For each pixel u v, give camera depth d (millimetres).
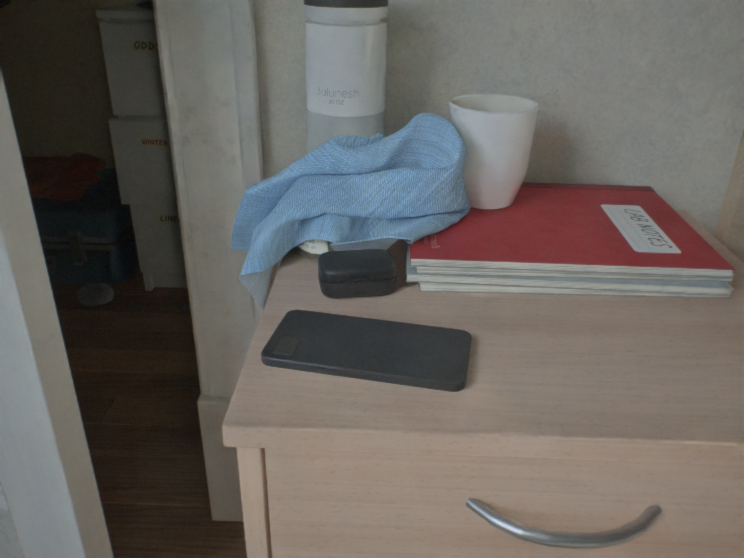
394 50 726
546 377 466
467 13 706
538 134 764
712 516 448
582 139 765
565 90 740
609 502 445
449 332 501
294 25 717
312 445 418
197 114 746
